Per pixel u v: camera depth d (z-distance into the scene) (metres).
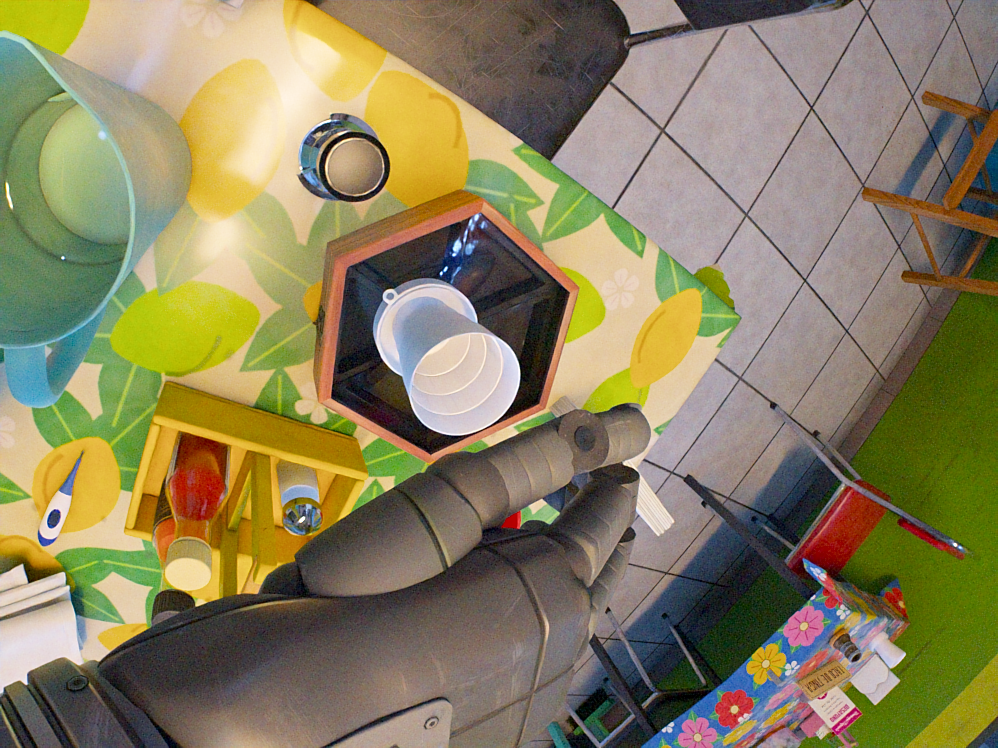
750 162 1.384
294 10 0.336
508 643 0.104
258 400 0.464
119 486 0.454
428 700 0.095
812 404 1.977
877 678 1.558
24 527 0.437
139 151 0.210
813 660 1.315
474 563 0.112
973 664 1.442
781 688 1.327
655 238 1.400
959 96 1.537
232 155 0.369
